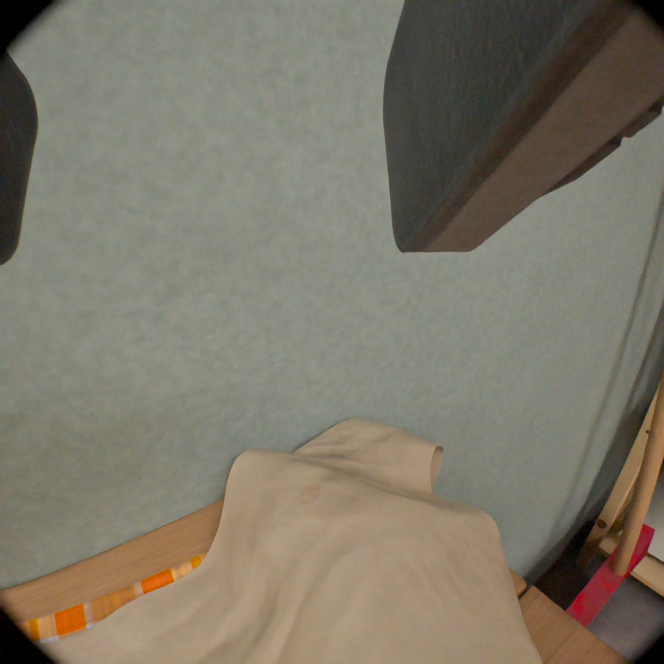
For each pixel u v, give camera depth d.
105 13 0.120
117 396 0.177
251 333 0.208
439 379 0.330
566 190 0.343
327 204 0.206
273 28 0.157
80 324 0.157
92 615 0.163
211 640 0.151
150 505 0.209
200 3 0.137
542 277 0.372
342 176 0.205
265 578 0.154
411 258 0.257
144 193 0.154
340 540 0.146
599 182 0.377
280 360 0.225
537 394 0.472
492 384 0.390
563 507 0.833
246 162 0.173
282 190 0.188
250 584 0.160
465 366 0.347
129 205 0.152
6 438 0.153
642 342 0.720
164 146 0.151
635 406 0.915
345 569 0.137
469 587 0.131
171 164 0.156
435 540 0.149
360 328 0.253
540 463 0.589
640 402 0.941
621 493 0.868
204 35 0.143
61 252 0.143
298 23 0.162
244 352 0.209
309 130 0.185
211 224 0.175
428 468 0.216
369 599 0.126
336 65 0.179
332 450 0.223
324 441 0.237
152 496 0.208
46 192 0.133
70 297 0.151
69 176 0.136
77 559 0.193
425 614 0.121
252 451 0.199
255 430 0.233
